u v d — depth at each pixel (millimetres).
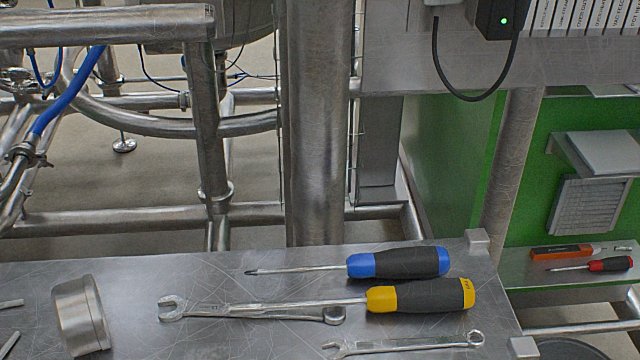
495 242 828
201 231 2122
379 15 601
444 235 1520
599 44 644
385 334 549
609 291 1525
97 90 2894
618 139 1148
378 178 1883
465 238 648
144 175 2371
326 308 562
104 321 547
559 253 1333
